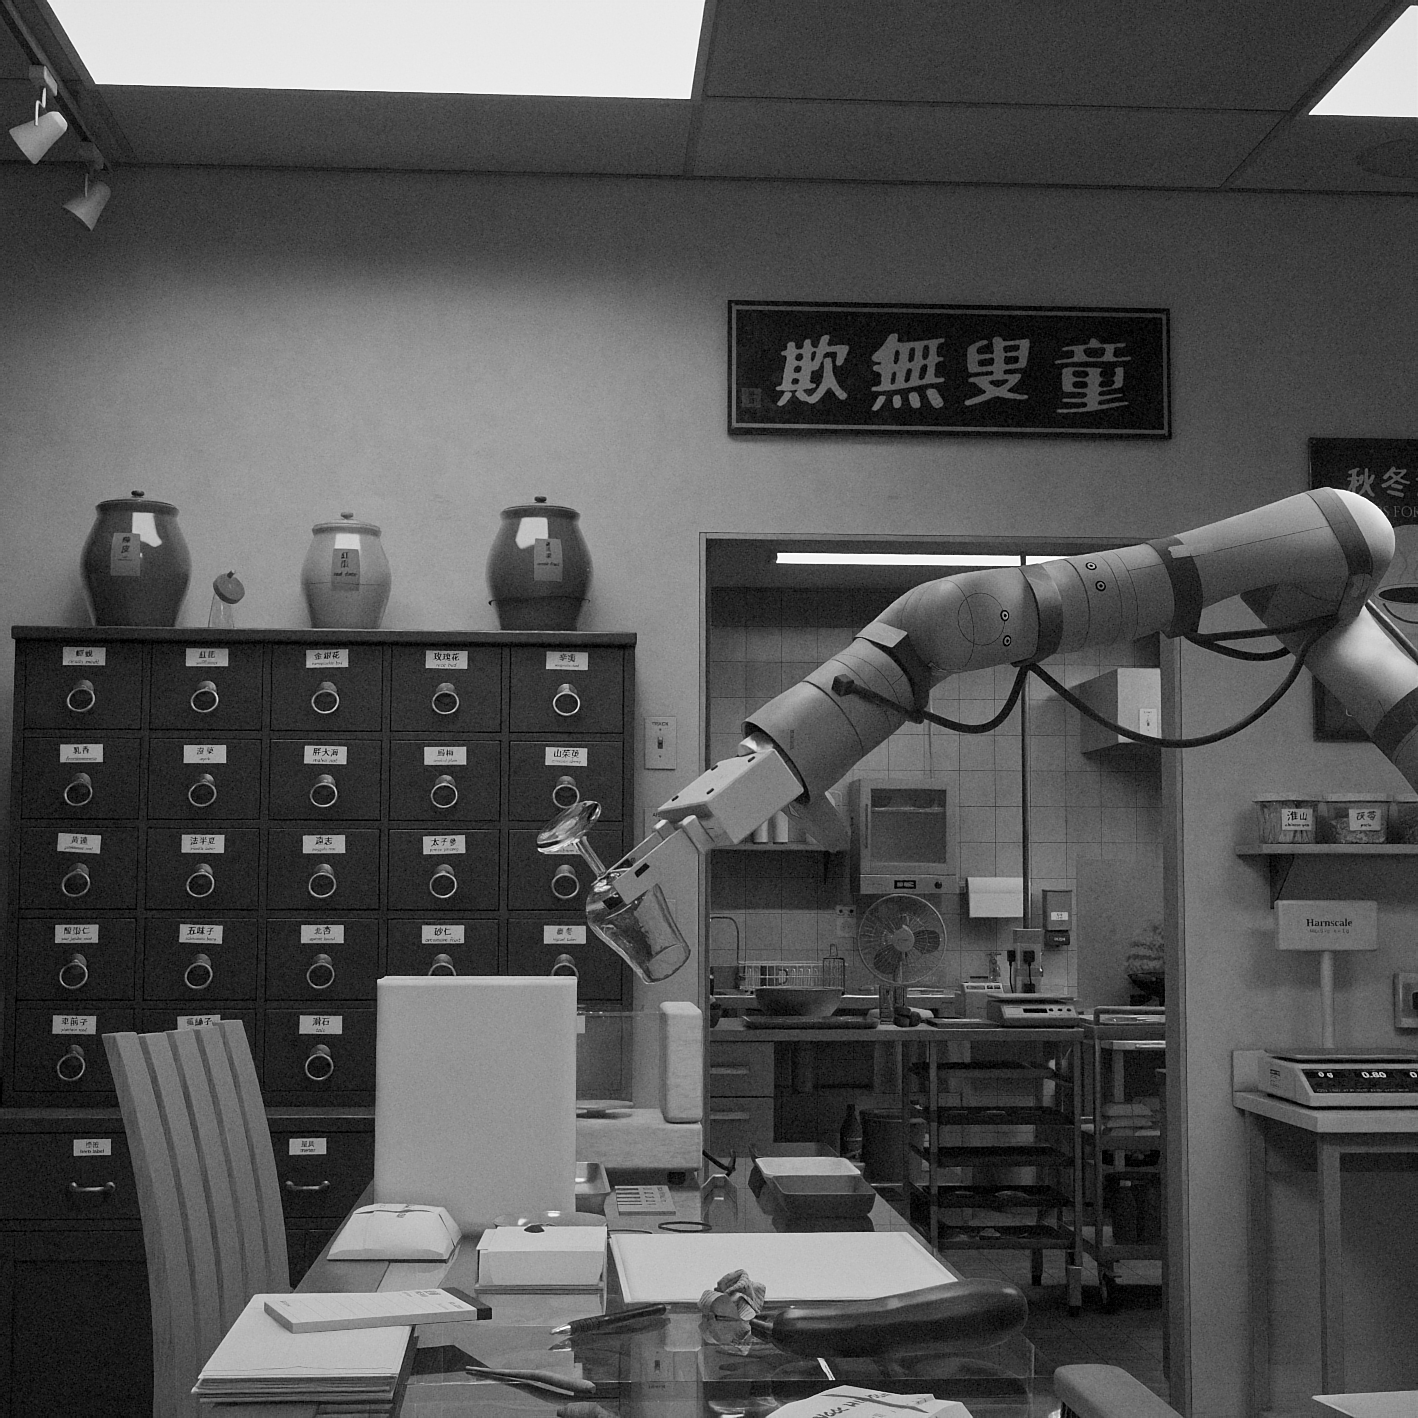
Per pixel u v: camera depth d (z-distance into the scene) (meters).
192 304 4.917
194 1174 3.514
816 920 9.392
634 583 4.927
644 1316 1.751
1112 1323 6.756
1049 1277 7.573
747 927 9.372
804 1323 1.598
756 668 9.466
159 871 4.512
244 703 4.551
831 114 4.601
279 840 4.532
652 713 4.905
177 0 3.998
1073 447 5.015
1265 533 1.662
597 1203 2.325
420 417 4.928
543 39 4.175
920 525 4.978
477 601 4.902
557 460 4.939
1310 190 5.079
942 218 5.040
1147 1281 7.500
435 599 4.897
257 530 4.885
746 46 4.235
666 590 4.930
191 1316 3.421
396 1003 2.193
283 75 4.362
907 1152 7.424
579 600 4.704
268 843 4.542
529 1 3.998
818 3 4.030
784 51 4.259
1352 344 5.076
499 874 4.644
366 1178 4.301
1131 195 5.073
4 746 4.812
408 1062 2.190
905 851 9.408
